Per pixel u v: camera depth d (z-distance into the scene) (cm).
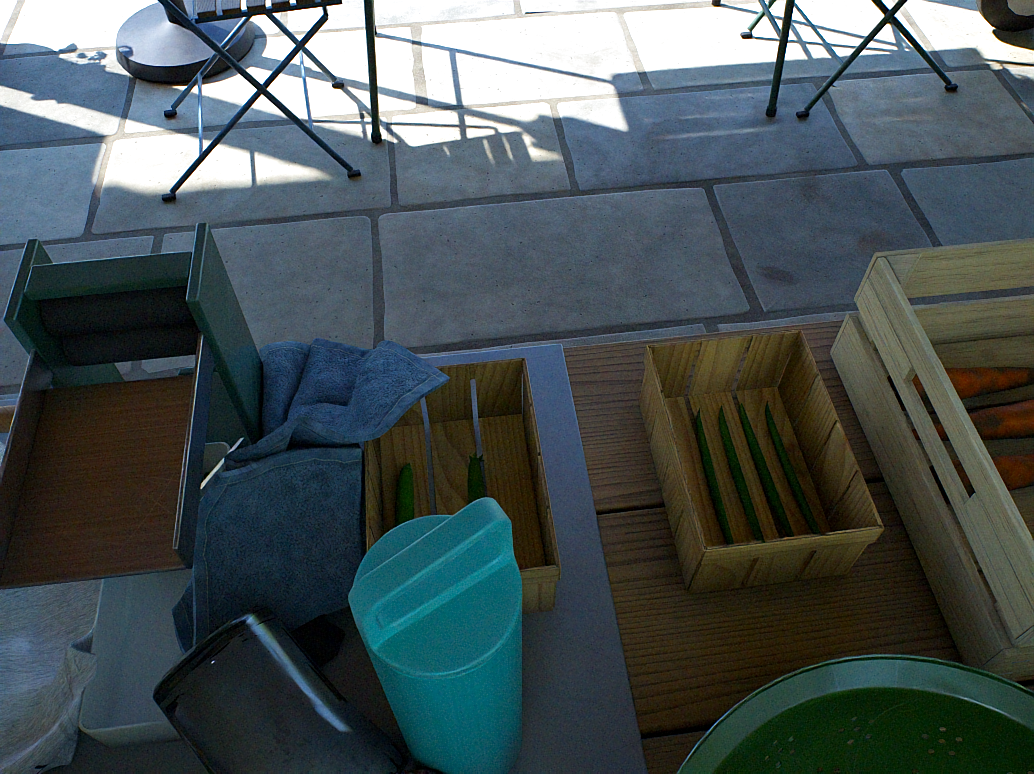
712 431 67.8
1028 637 49.4
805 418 65.3
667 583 60.6
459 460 66.4
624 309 193.2
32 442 51.5
